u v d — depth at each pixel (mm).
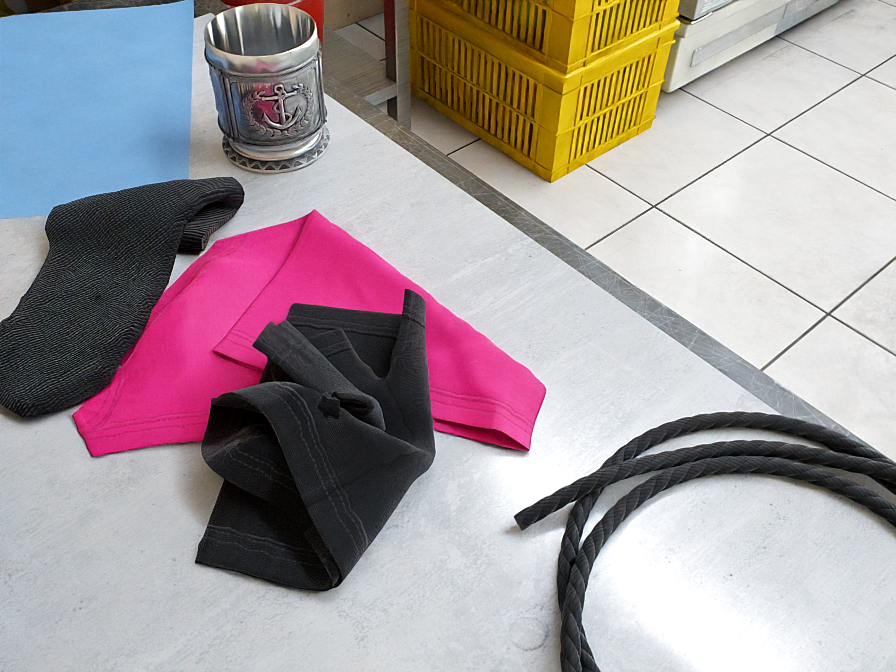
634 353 513
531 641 391
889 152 1990
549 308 538
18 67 719
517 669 382
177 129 661
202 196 568
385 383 467
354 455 415
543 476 452
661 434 462
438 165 639
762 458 452
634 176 1906
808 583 414
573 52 1668
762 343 1568
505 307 537
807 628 398
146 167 627
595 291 549
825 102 2130
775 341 1572
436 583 410
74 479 445
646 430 474
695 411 484
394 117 1897
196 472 450
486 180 1885
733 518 437
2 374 480
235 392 422
